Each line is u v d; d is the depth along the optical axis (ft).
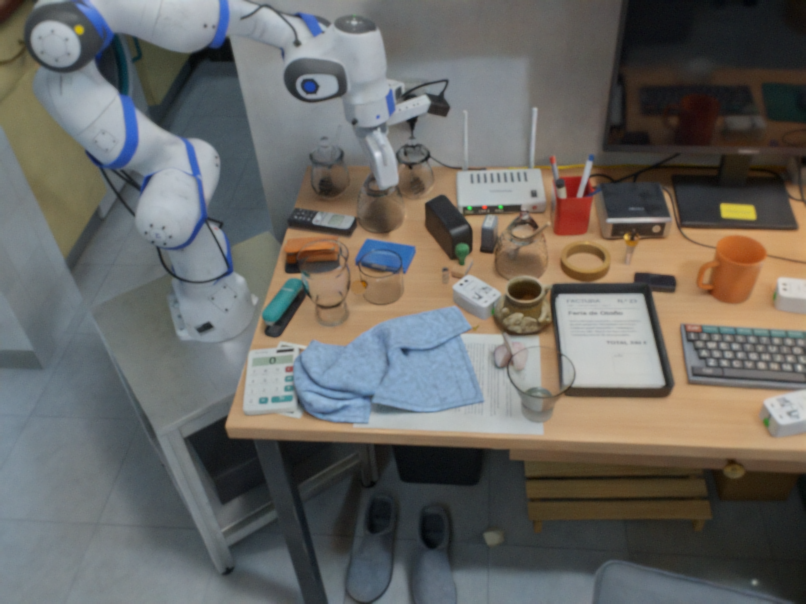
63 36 3.881
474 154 5.693
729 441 3.869
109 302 5.735
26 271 7.550
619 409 4.048
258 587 6.085
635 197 5.049
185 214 4.504
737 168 5.144
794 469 4.081
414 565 6.137
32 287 7.655
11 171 7.282
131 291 5.808
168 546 6.385
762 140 4.811
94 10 3.950
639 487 6.235
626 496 6.219
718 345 4.246
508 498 6.515
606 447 3.940
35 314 7.716
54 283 8.039
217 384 5.102
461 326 4.495
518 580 6.000
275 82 5.438
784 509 6.302
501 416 4.055
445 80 4.685
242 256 6.026
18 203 7.399
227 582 6.130
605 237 4.997
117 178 9.875
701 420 3.969
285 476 4.573
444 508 6.483
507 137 5.571
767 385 4.051
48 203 8.041
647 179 5.465
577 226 5.005
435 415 4.085
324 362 4.162
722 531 6.195
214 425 6.200
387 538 6.085
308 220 5.216
